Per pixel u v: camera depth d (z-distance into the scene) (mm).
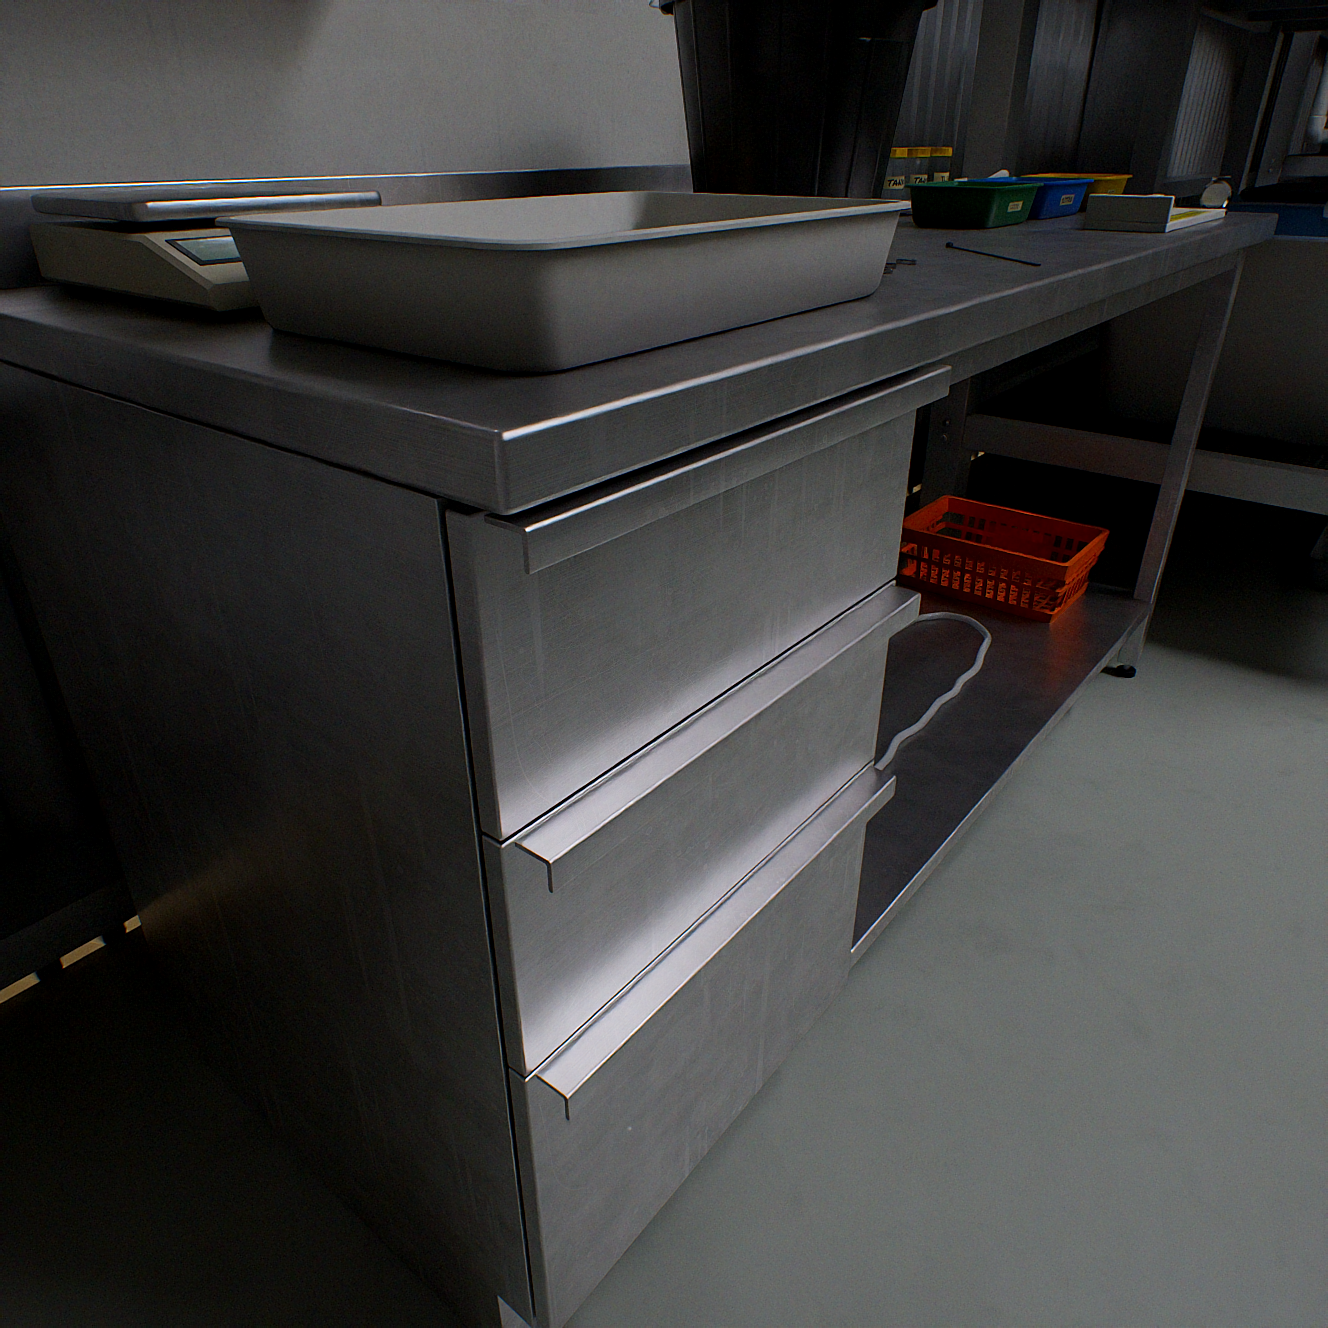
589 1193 782
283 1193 1063
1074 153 3399
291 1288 975
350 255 562
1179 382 2210
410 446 472
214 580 666
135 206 707
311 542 565
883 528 846
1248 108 3769
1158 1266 992
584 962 671
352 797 657
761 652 739
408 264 535
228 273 693
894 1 1080
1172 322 2160
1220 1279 981
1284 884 1500
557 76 1363
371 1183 966
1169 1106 1156
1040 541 2072
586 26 1377
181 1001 1172
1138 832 1612
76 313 727
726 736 673
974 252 1099
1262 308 2042
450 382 519
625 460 500
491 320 517
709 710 700
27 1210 1046
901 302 769
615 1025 702
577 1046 686
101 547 775
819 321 690
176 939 1068
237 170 1065
